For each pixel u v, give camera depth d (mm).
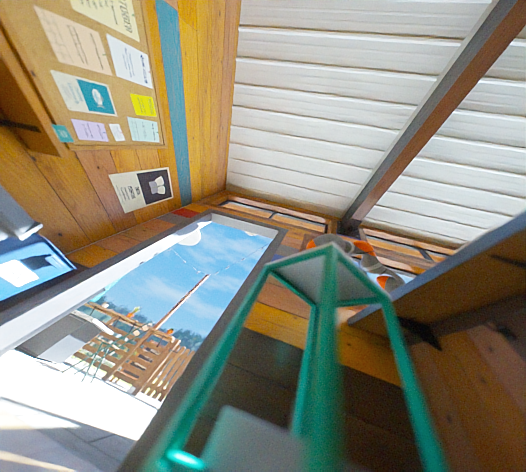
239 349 942
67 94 971
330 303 415
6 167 906
